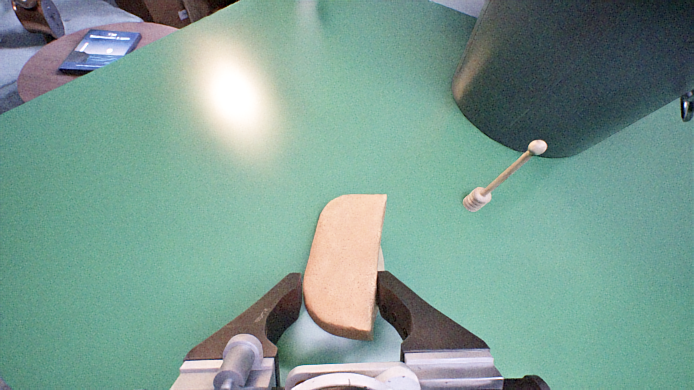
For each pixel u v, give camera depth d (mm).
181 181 271
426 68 427
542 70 261
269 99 349
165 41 390
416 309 144
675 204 329
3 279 209
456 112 377
